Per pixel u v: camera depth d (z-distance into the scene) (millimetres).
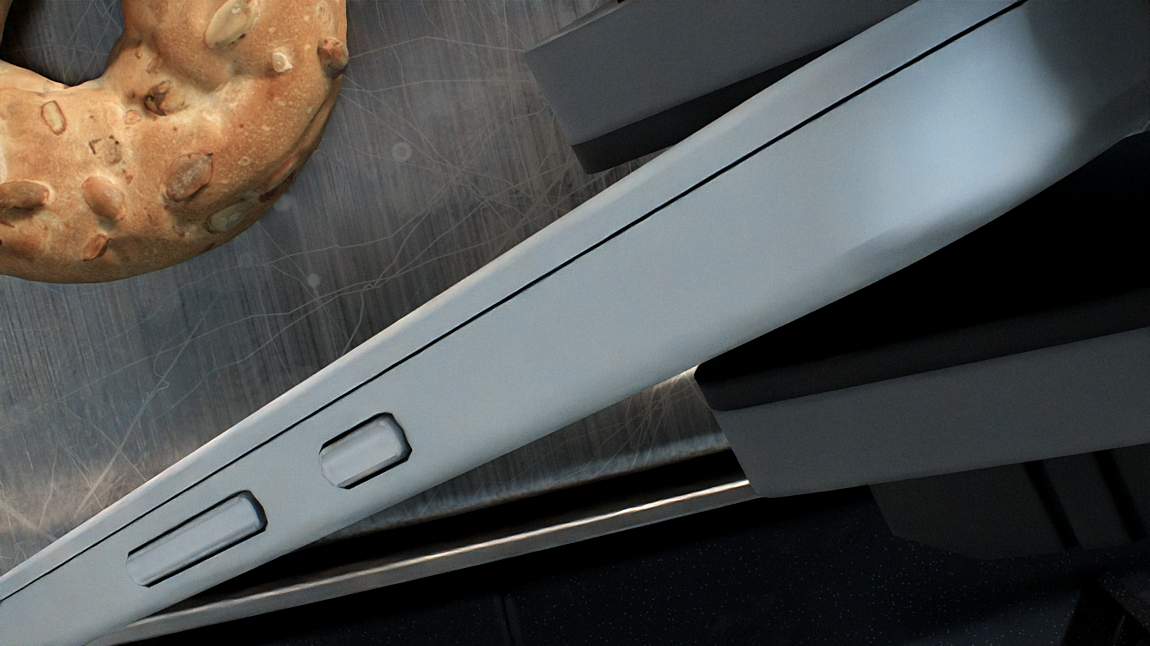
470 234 307
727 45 78
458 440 83
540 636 365
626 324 72
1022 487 84
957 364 78
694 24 79
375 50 301
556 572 366
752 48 77
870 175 61
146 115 281
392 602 369
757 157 63
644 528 393
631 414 309
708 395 91
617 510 314
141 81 280
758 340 93
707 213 66
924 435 81
